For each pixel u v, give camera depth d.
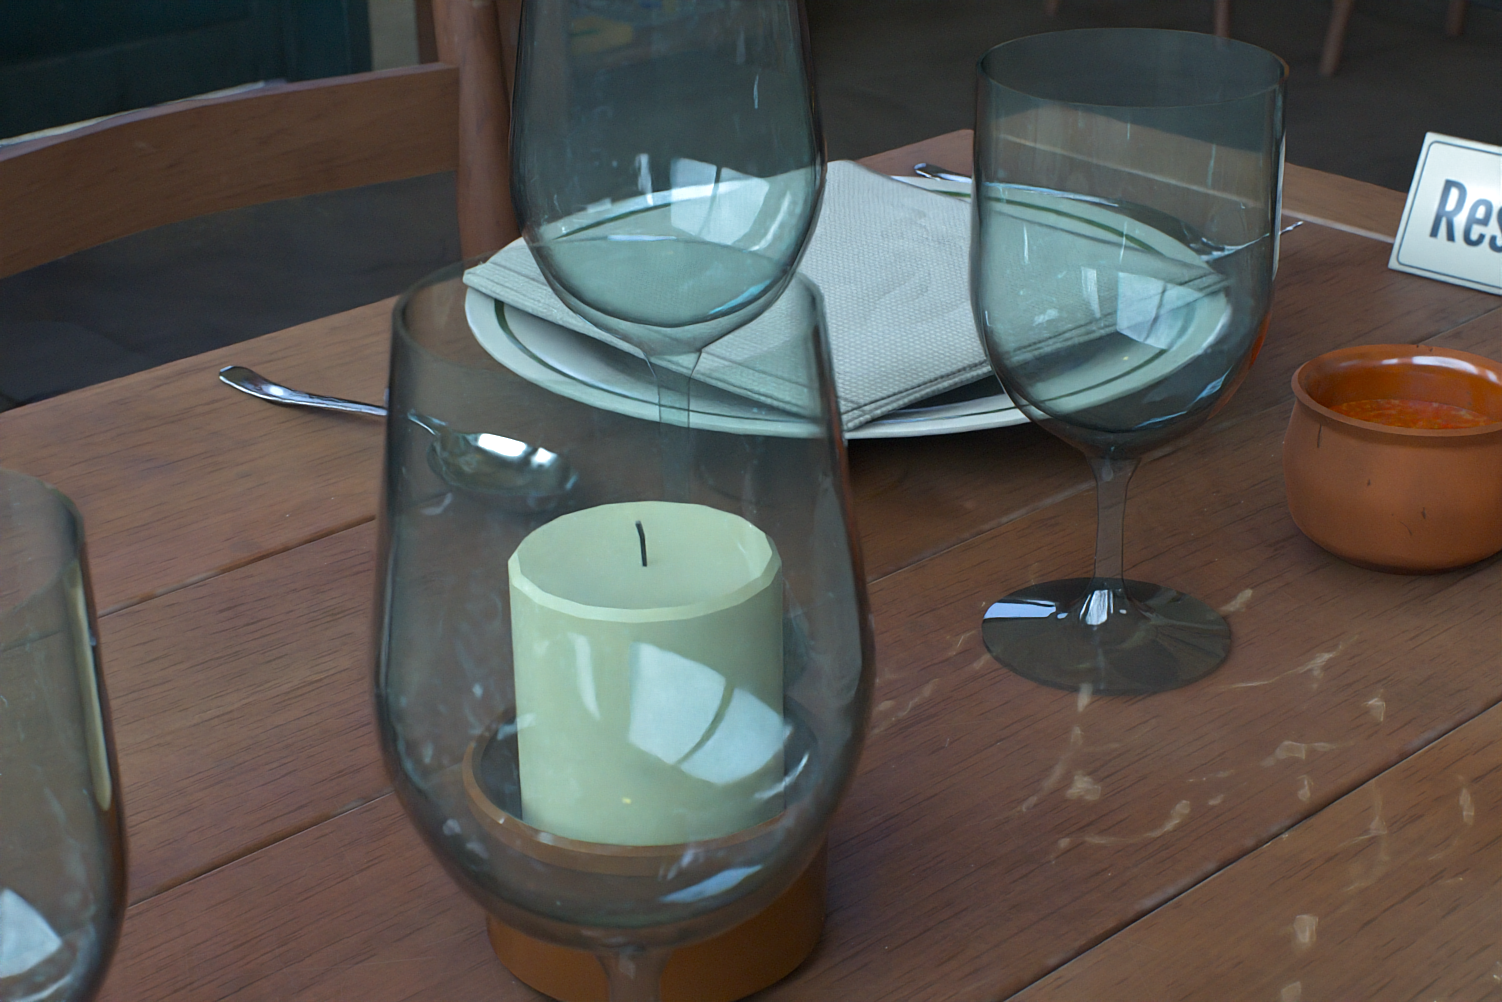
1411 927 0.616
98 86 3.920
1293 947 0.609
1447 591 0.776
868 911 0.625
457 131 1.318
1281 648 0.745
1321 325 0.981
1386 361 0.816
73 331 3.151
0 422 0.909
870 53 4.283
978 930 0.617
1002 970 0.602
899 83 4.113
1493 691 0.721
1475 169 1.015
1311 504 0.783
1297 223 1.026
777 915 0.586
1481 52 4.242
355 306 3.217
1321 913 0.622
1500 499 0.767
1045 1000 0.592
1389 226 1.084
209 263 3.372
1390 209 1.104
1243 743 0.696
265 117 1.253
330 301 3.234
